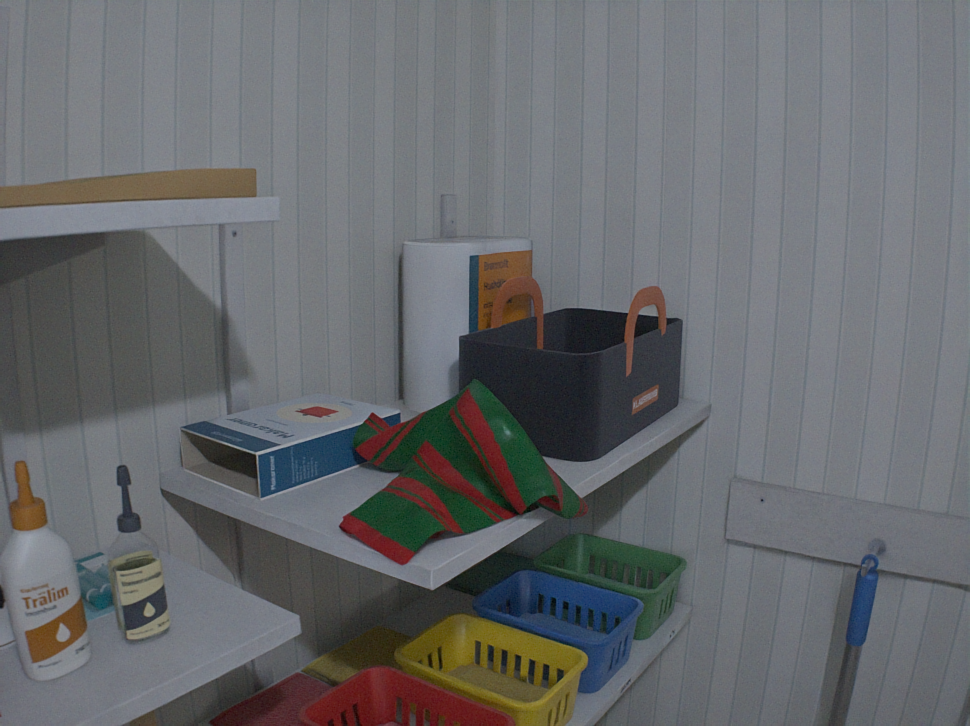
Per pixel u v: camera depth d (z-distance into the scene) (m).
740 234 1.101
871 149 0.984
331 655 1.036
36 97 0.664
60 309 0.720
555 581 1.130
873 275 1.010
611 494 1.277
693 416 1.092
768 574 1.152
